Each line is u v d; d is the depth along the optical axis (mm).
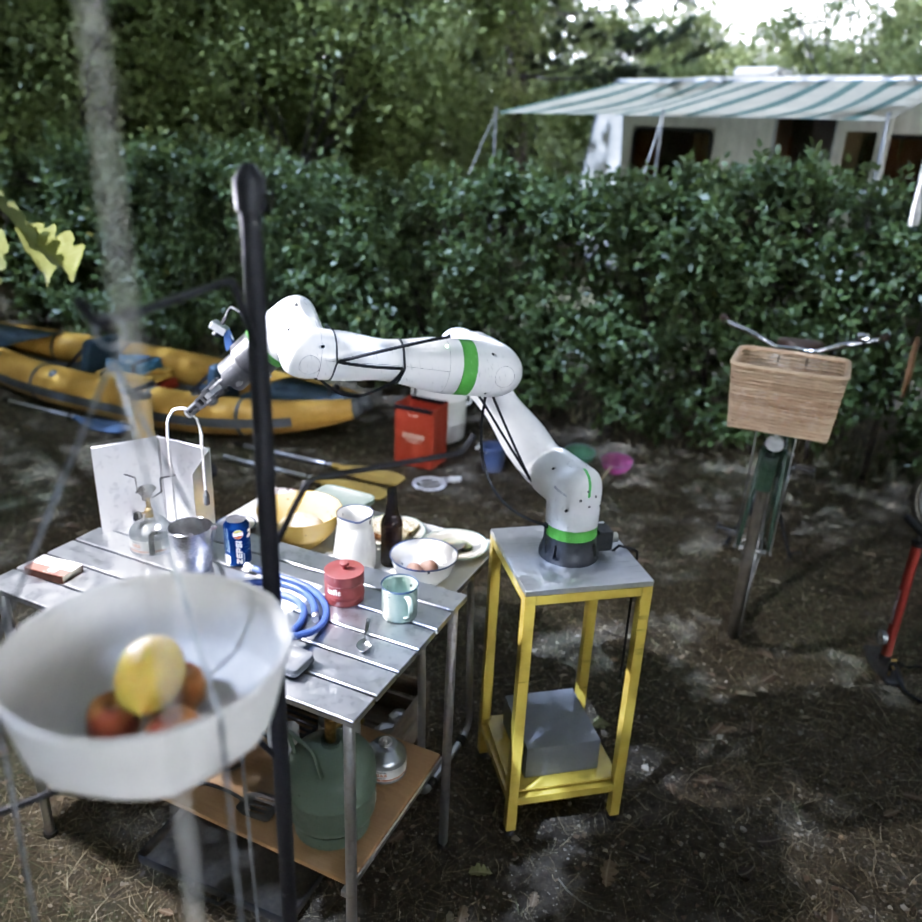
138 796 613
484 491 4345
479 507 4156
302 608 1767
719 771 2466
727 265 4599
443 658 2942
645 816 2286
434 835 2192
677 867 2128
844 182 4423
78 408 5144
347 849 1603
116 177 6194
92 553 1984
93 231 6568
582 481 1940
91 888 1997
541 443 2078
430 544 2180
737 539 3096
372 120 8893
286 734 1033
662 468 4765
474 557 2214
